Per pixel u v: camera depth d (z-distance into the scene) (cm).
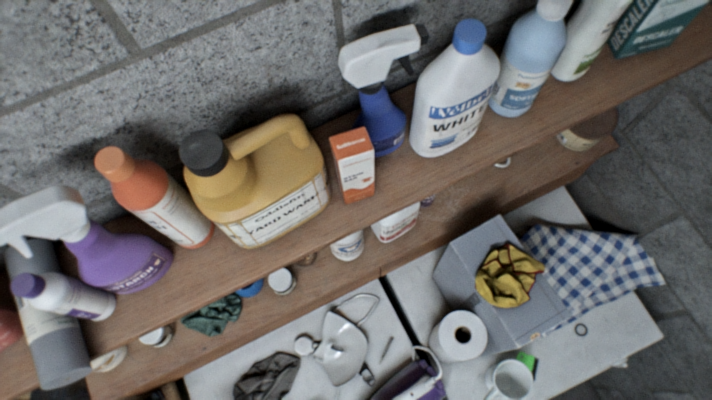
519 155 120.4
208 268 71.8
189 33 50.8
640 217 127.8
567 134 116.1
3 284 72.1
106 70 50.1
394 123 69.2
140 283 68.3
